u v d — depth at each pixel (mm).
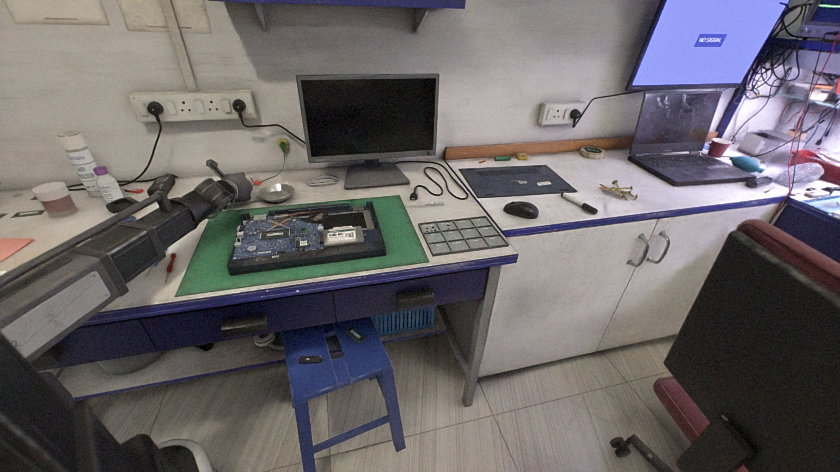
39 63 972
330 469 1173
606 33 1324
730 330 655
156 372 1267
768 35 1405
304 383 943
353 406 1353
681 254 1289
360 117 1126
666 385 925
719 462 684
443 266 875
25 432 296
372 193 1169
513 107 1392
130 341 817
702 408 743
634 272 1277
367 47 1151
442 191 1185
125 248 669
